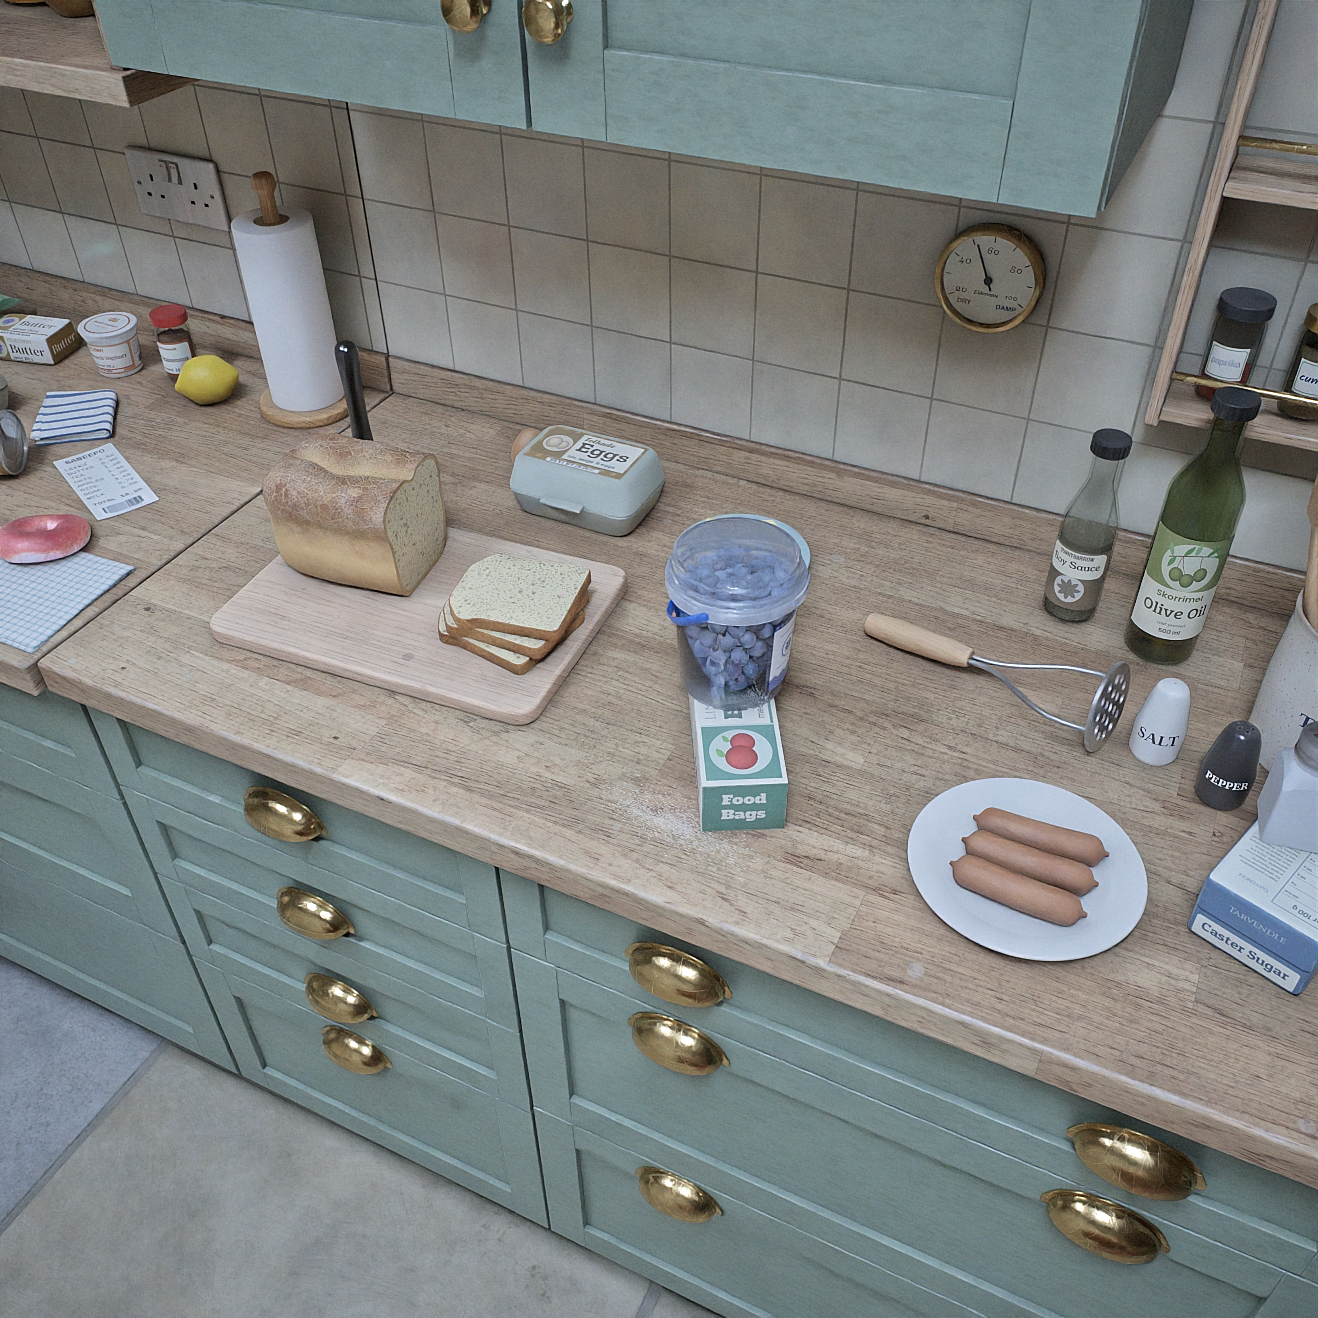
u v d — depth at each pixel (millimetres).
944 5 779
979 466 1303
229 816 1283
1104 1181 986
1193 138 1033
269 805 1201
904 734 1118
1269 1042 877
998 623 1238
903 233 1191
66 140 1611
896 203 1176
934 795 1061
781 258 1263
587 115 923
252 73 1035
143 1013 1762
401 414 1567
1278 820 914
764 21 834
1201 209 1063
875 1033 1018
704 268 1308
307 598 1247
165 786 1307
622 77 893
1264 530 1207
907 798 1058
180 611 1264
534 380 1501
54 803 1480
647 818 1043
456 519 1387
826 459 1382
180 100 1488
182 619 1254
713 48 860
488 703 1127
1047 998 906
